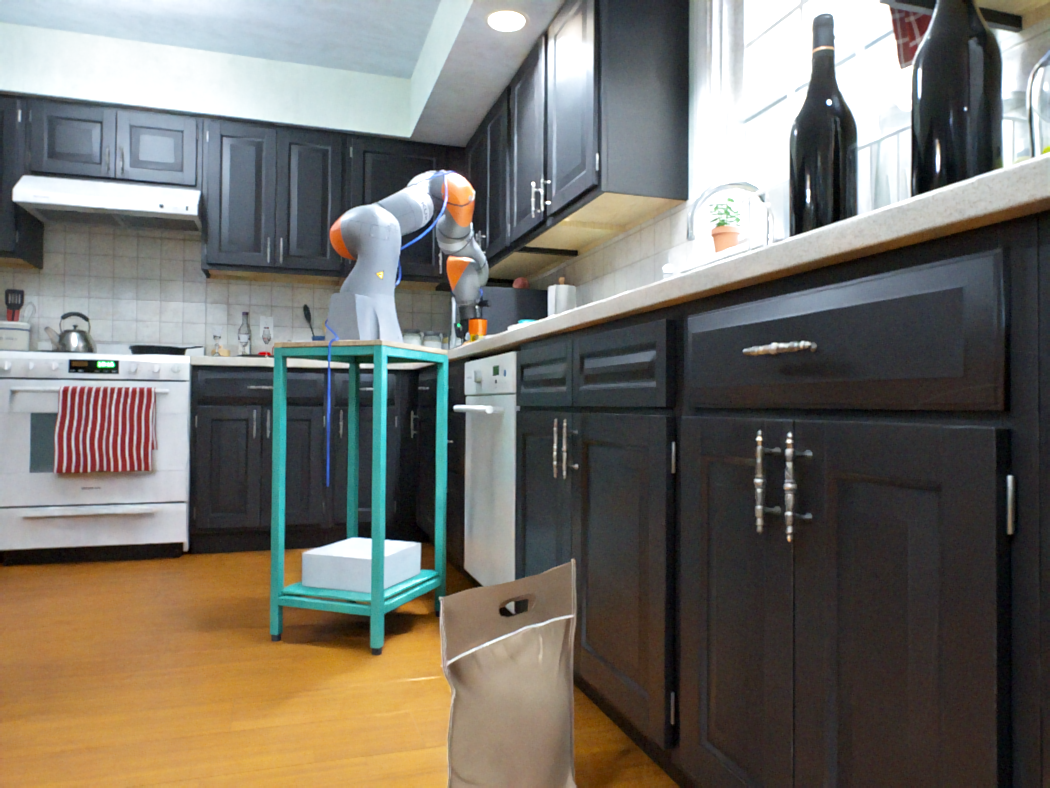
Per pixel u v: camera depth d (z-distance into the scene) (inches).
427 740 61.37
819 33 37.56
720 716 42.68
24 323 141.58
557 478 68.94
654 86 93.20
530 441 77.19
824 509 34.58
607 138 91.17
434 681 74.45
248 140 148.17
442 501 97.11
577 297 130.13
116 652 82.31
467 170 156.09
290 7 128.51
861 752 32.26
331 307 88.47
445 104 139.24
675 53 94.17
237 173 147.21
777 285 39.39
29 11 130.52
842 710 33.66
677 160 94.00
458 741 42.46
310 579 88.38
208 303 157.01
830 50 37.41
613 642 56.66
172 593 107.92
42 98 137.98
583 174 94.41
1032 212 25.80
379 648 82.10
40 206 135.37
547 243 124.51
